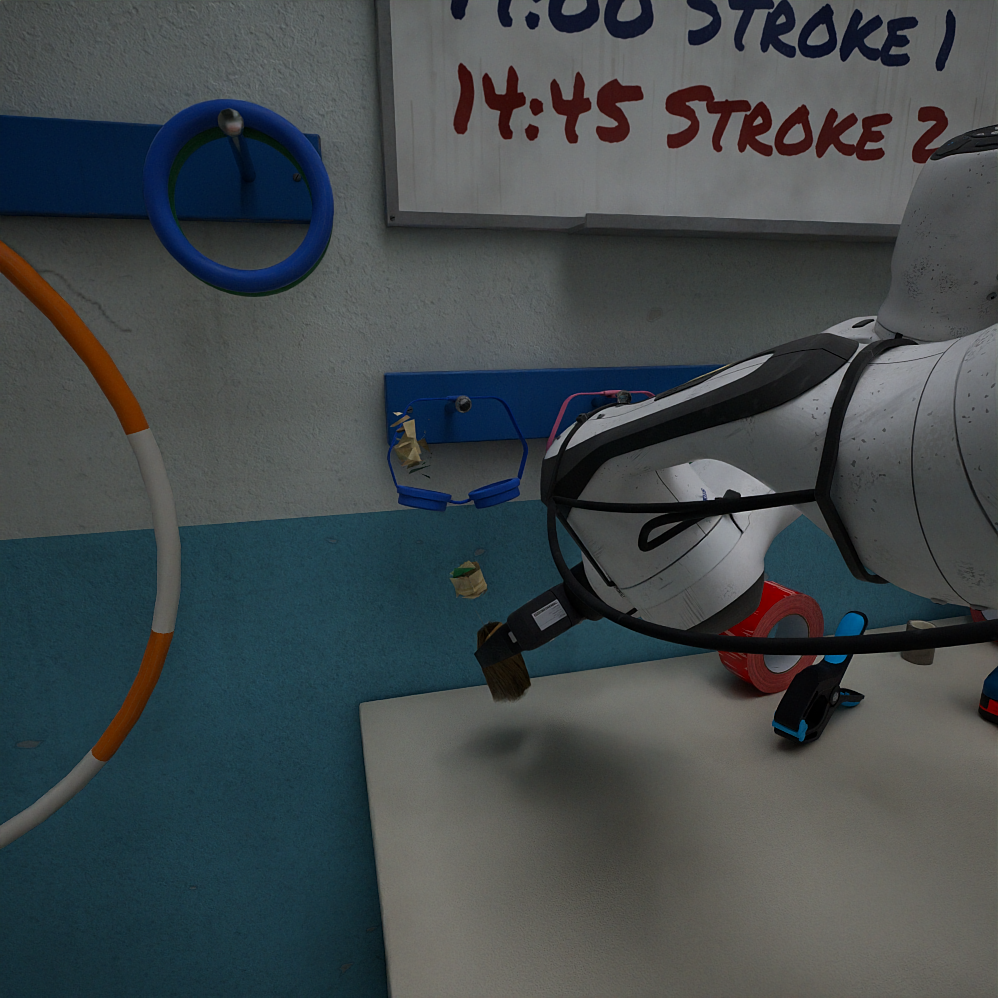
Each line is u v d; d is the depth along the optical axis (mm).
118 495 698
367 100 666
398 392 722
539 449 806
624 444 395
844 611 995
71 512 691
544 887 545
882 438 256
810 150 782
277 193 645
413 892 542
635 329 799
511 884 548
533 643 586
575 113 705
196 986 870
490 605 842
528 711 796
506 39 670
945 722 767
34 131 585
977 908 522
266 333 696
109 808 780
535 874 558
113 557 712
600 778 677
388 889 545
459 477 789
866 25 762
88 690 740
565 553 850
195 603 747
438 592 819
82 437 676
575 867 565
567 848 586
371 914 912
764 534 470
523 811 631
